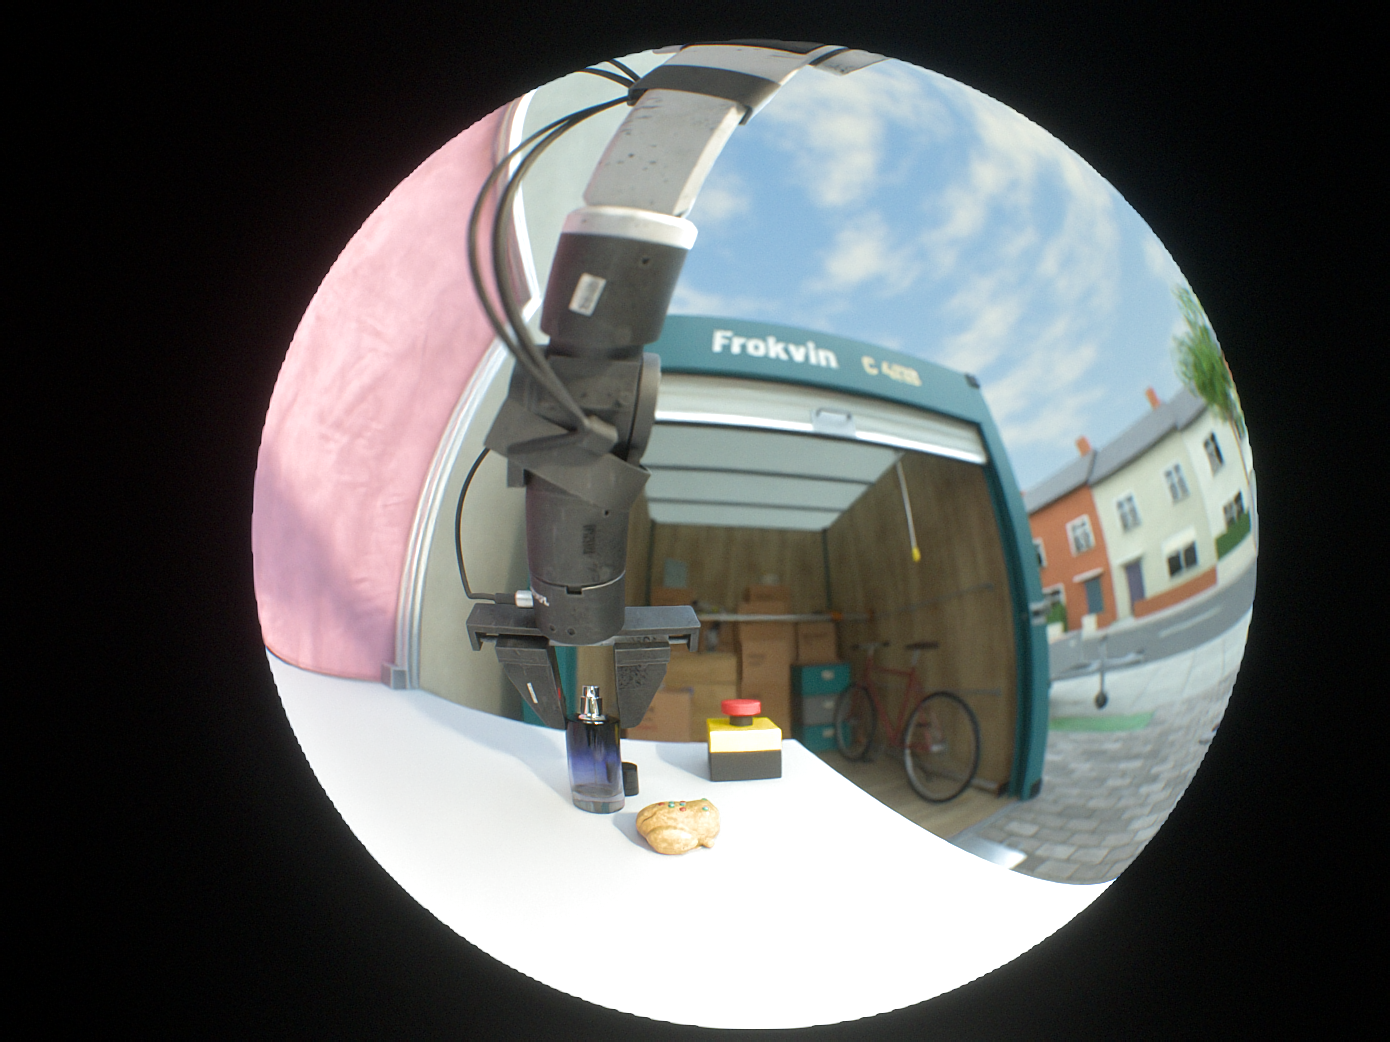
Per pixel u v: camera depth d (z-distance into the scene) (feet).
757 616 9.086
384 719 0.498
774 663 9.081
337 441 0.562
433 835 0.175
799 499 11.150
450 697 2.395
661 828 0.453
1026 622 4.127
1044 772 3.516
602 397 0.419
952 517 6.447
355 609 0.757
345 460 0.654
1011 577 4.471
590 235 0.251
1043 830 1.860
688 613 0.728
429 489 1.337
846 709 8.948
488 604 0.566
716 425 4.261
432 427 1.384
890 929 0.169
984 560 5.456
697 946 0.164
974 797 3.711
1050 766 3.617
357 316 0.382
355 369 0.551
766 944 0.176
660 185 0.235
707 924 0.222
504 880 0.180
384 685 0.814
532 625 0.554
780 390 4.683
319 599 0.462
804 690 8.969
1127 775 1.521
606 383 0.415
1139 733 2.330
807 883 0.335
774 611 9.580
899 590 8.309
